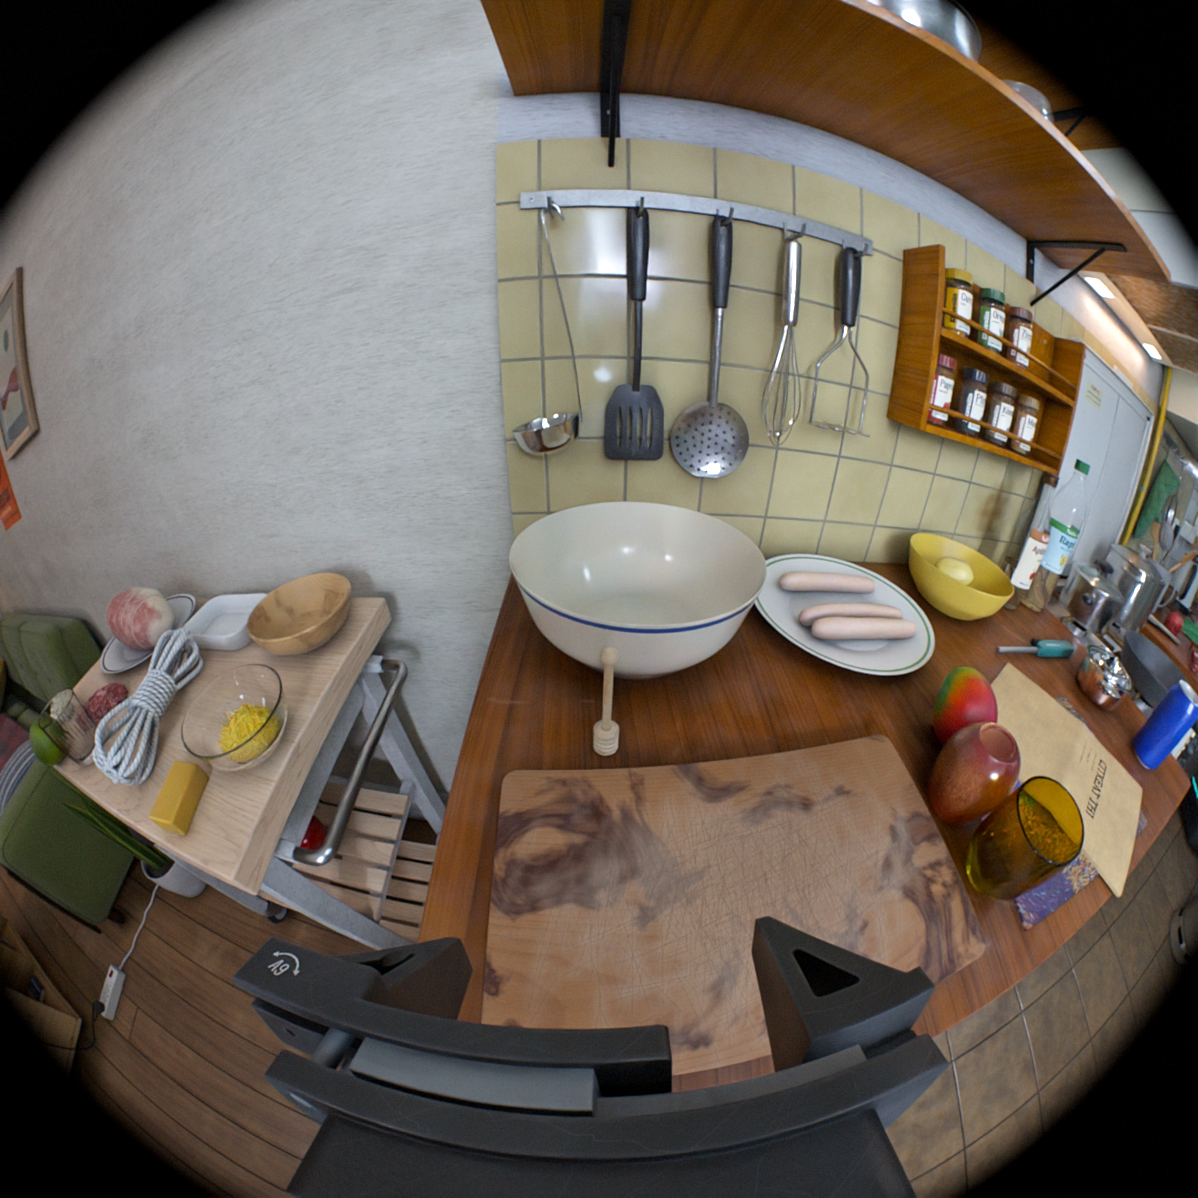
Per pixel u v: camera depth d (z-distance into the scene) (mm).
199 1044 308
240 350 410
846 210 305
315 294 384
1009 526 549
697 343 441
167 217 229
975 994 104
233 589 662
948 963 125
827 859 215
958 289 296
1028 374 318
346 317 411
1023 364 328
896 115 146
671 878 220
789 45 104
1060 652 359
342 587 542
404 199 323
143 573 634
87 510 519
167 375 402
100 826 452
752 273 381
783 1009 58
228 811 273
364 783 1045
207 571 636
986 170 148
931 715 327
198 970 505
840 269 345
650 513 499
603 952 180
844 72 115
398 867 831
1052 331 310
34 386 287
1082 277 212
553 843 243
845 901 187
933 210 270
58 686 585
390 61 173
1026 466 473
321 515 580
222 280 336
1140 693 255
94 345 312
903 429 478
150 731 305
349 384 467
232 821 266
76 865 386
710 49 139
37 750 188
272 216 297
